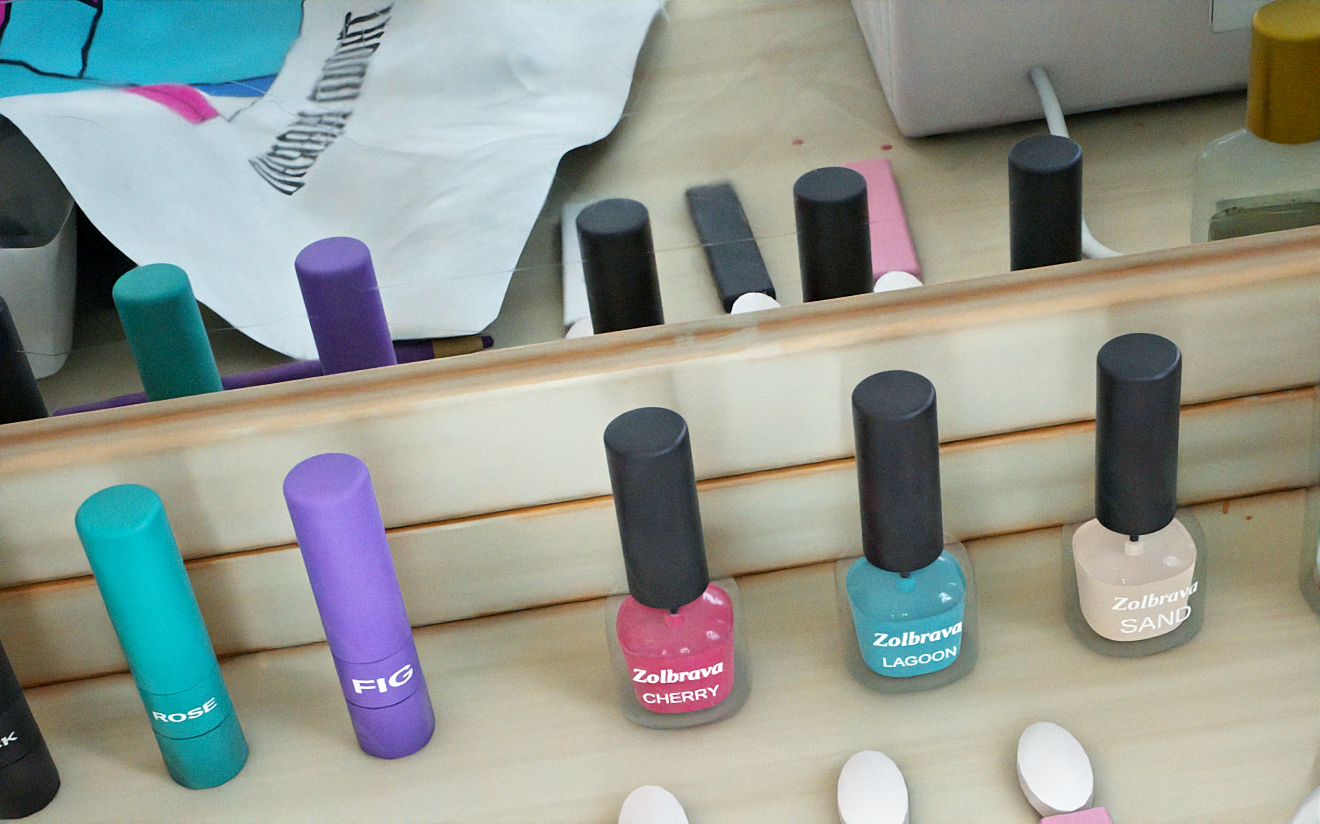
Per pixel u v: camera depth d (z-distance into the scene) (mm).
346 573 480
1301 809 368
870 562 505
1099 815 477
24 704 503
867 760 493
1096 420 493
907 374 484
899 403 477
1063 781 483
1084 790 482
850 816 482
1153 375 476
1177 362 479
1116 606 509
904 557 499
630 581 500
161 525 472
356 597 485
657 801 489
